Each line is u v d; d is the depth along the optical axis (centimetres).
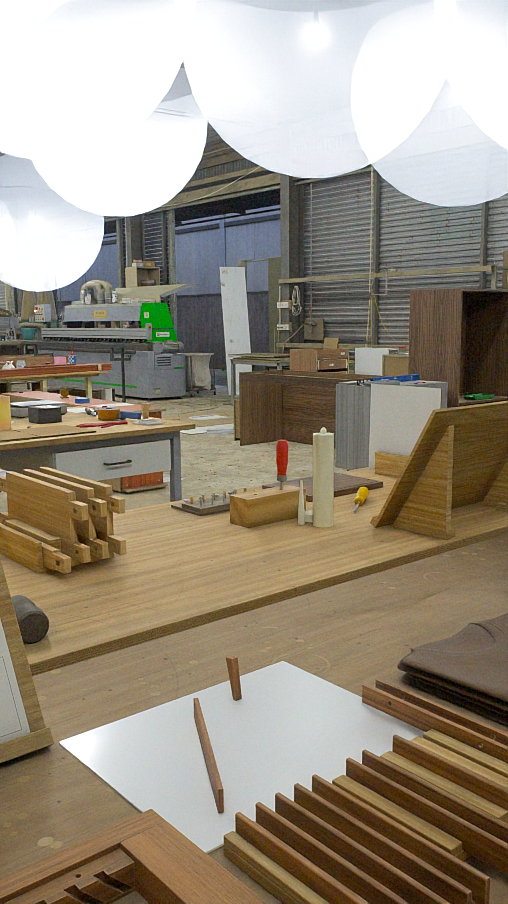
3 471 705.6
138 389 1319.2
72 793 86.7
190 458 765.2
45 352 1560.2
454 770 84.2
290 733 98.3
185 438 895.1
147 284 1597.7
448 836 75.5
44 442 331.9
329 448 193.6
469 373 749.2
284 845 71.7
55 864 70.2
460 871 69.0
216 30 791.8
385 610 140.1
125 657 121.6
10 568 166.1
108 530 167.4
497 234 1050.2
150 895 69.8
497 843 71.8
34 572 163.3
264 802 84.3
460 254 1094.4
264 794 85.8
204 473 689.7
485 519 202.6
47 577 160.0
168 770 90.5
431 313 679.0
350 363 1159.7
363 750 87.3
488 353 731.5
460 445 194.1
